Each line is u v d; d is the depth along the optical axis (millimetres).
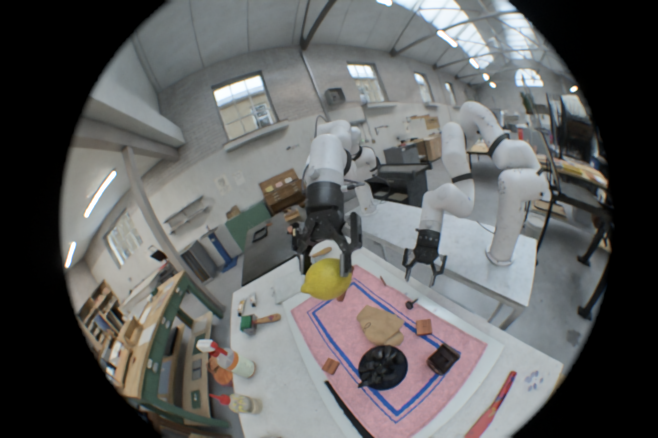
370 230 835
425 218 429
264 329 488
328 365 306
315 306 524
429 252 412
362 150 786
